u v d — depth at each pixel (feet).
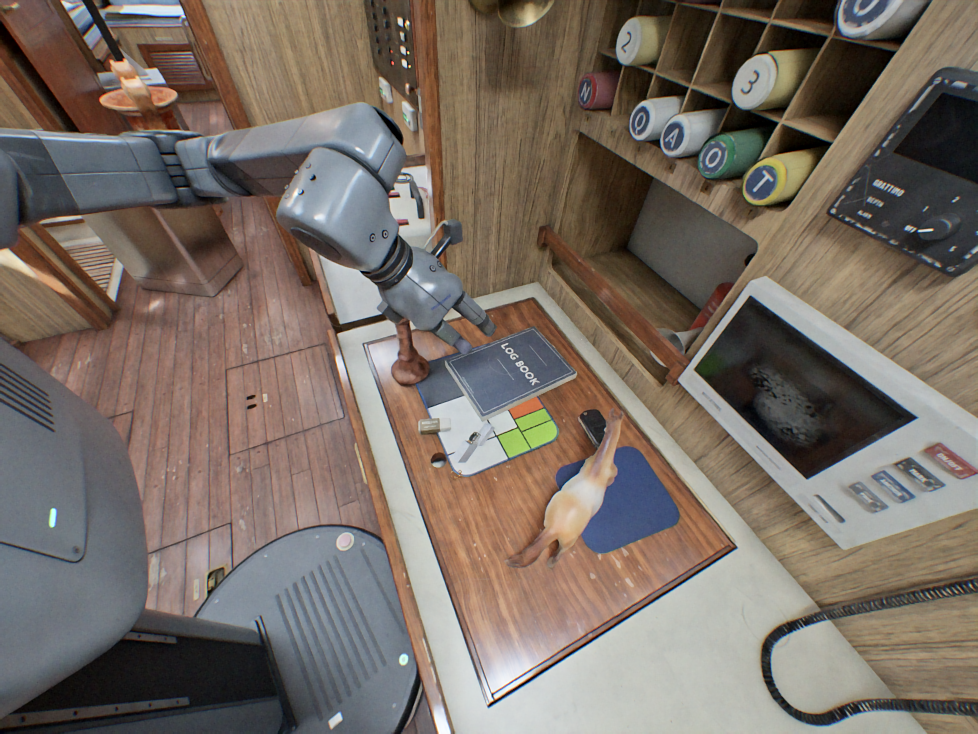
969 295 0.973
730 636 1.549
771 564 1.739
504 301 2.851
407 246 1.326
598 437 2.063
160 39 11.659
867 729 1.386
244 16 4.330
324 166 1.019
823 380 1.264
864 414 1.186
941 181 0.919
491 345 2.464
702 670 1.472
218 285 6.670
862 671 1.497
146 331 6.037
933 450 1.055
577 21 1.809
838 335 1.214
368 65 5.133
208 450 4.787
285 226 1.094
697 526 1.833
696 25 1.551
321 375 5.657
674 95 1.747
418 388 2.273
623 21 1.822
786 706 1.414
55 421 0.882
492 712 1.361
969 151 0.867
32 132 1.210
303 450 4.857
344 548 3.346
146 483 4.477
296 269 6.670
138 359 5.665
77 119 6.427
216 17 4.246
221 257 6.661
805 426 1.360
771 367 1.412
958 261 0.933
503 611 1.563
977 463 0.993
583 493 1.484
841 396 1.230
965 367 1.018
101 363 5.580
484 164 2.130
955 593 1.107
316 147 1.116
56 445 0.840
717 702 1.413
